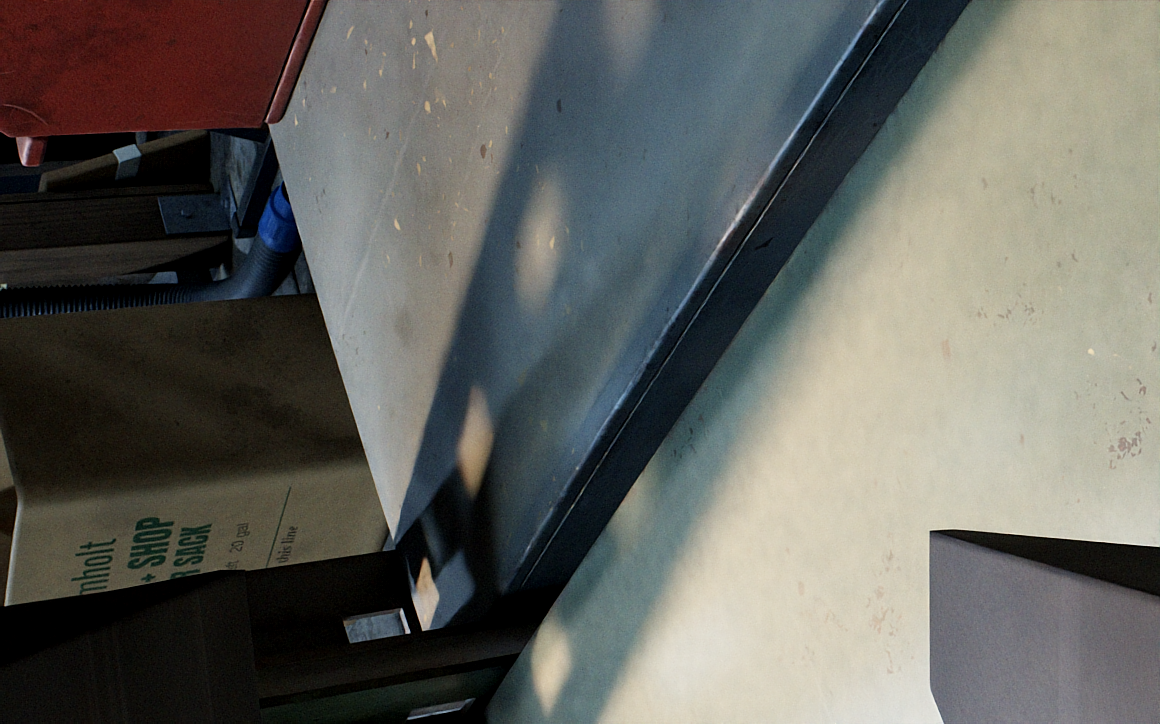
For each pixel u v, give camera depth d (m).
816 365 0.287
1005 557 0.107
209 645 0.104
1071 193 0.241
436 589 0.406
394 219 0.403
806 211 0.306
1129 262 0.235
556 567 0.381
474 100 0.368
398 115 0.397
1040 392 0.250
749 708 0.312
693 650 0.324
